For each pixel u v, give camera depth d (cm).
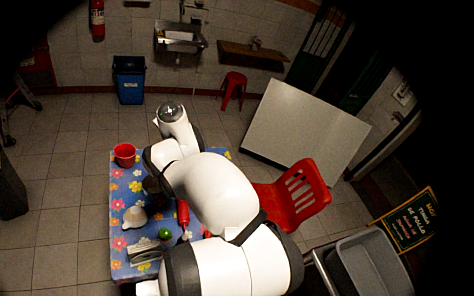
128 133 222.7
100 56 218.3
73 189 171.0
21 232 140.5
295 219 134.5
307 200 129.5
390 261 91.2
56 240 144.4
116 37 206.1
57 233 147.4
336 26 224.2
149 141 222.7
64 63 210.9
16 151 178.5
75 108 228.9
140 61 214.0
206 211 27.4
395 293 87.4
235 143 251.7
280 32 242.6
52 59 201.8
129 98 243.4
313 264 179.7
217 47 244.9
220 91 301.8
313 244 192.1
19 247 134.3
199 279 23.5
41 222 148.8
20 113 207.2
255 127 214.4
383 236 94.8
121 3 177.7
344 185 253.7
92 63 222.0
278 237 29.0
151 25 205.6
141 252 73.0
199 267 24.4
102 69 231.6
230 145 247.5
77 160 188.5
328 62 270.0
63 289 127.7
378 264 96.7
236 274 24.6
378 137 215.8
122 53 222.9
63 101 232.0
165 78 264.2
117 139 214.3
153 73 254.2
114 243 81.7
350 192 248.7
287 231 140.2
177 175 37.6
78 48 202.8
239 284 24.4
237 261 25.4
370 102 217.8
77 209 161.9
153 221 90.8
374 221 214.1
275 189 159.3
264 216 28.8
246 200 27.1
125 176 101.1
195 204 29.8
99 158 195.4
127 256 80.0
